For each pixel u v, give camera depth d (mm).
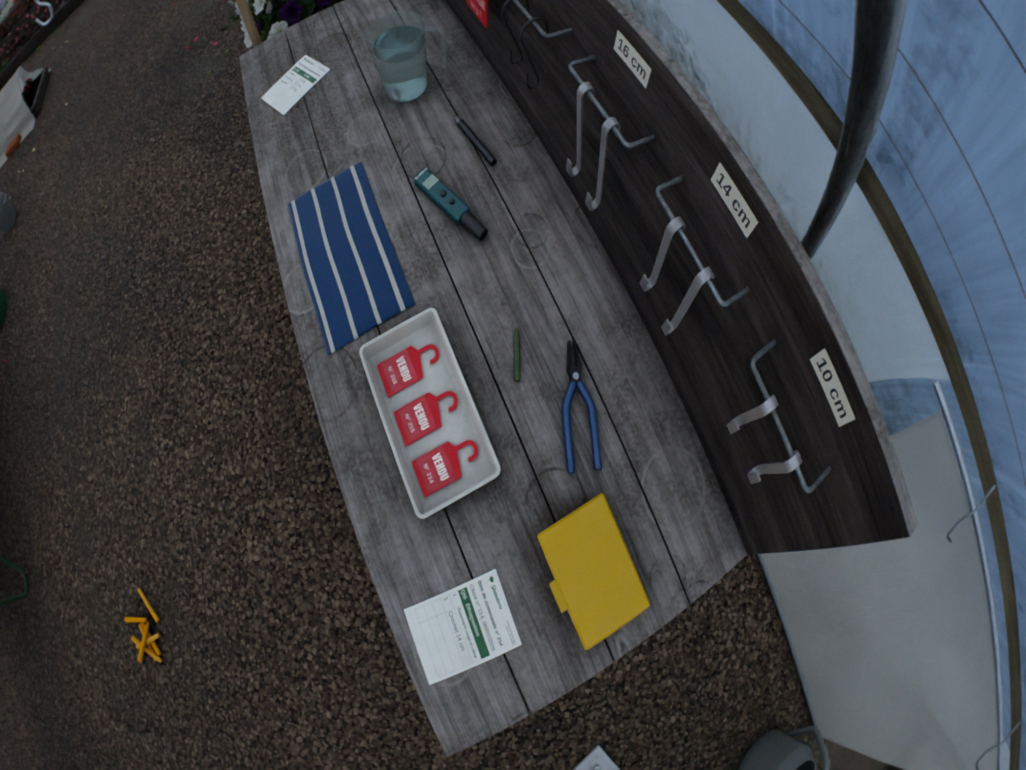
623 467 675
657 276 581
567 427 683
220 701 1264
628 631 605
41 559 1379
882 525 324
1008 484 371
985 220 272
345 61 944
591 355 726
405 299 759
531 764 1210
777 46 721
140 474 1504
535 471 679
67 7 2825
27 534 1409
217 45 2227
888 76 322
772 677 1228
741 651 1271
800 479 395
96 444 1540
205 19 2346
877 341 999
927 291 564
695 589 616
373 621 1362
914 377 794
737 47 968
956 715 458
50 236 1908
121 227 1862
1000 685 329
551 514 674
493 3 769
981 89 177
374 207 815
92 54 2473
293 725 1251
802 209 1168
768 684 1223
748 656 1263
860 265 924
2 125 2131
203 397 1589
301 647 1334
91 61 2437
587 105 636
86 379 1629
